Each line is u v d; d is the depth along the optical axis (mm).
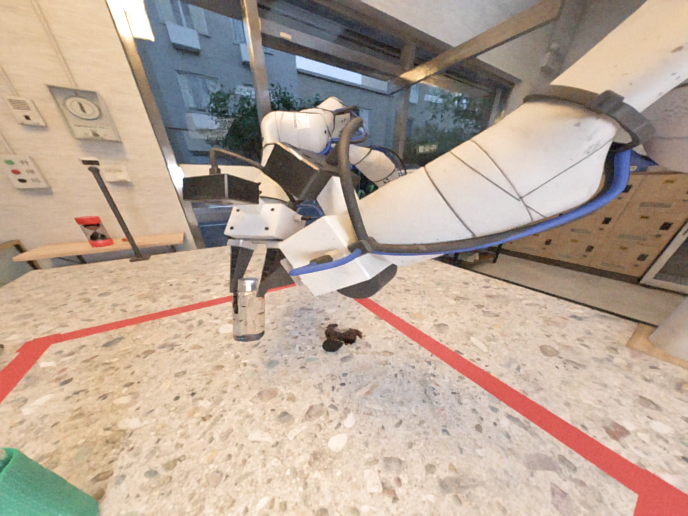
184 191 237
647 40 69
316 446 258
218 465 241
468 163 106
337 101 529
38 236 1007
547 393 323
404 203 123
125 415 293
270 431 274
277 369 366
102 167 995
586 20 2236
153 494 219
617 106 73
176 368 368
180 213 1242
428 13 1472
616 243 2225
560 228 2549
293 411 298
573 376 351
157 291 633
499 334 449
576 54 2347
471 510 207
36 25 791
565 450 254
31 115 848
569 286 2186
